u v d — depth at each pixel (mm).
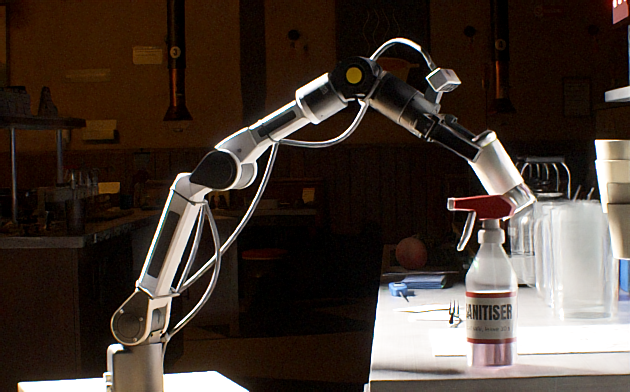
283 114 2210
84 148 12229
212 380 2496
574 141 11980
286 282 10803
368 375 7691
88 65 12199
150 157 12186
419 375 1947
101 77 12192
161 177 12188
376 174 12088
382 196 12091
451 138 2128
